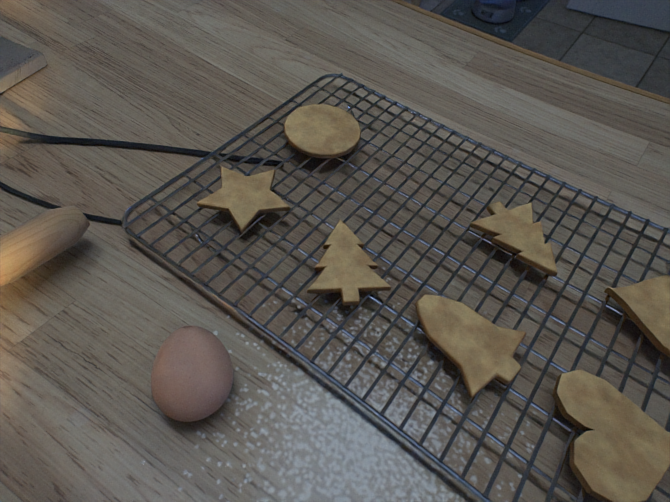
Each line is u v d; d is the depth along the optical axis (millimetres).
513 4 2456
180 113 467
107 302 342
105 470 282
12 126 434
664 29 2461
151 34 536
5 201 386
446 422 312
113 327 331
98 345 323
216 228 388
